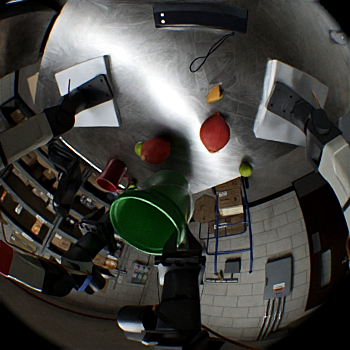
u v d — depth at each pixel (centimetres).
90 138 43.1
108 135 40.3
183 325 6.2
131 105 31.8
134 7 15.1
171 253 17.4
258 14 10.7
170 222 37.0
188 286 12.4
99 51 22.8
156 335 5.8
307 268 52.2
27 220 123.4
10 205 108.2
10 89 108.1
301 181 130.0
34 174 164.3
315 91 14.6
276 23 10.2
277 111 21.3
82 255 19.6
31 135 16.0
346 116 27.3
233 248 164.0
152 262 246.5
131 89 28.8
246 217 185.5
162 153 31.4
